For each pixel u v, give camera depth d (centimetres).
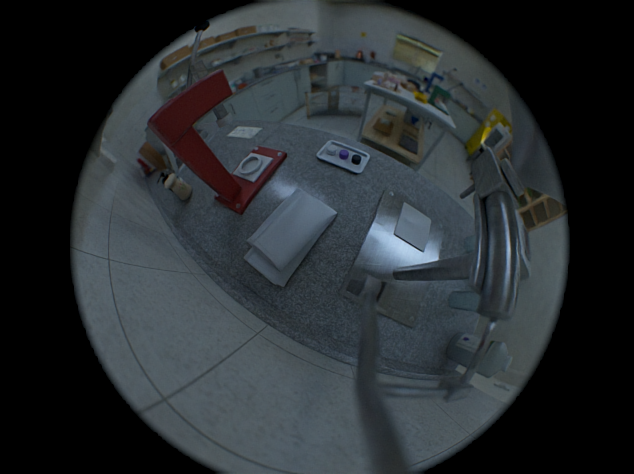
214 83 9.7
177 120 9.6
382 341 30.0
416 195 39.2
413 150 127.2
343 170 41.4
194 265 27.0
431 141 165.2
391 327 30.8
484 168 8.7
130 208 14.6
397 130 137.1
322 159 41.2
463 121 123.7
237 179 39.4
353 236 36.5
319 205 35.6
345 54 134.9
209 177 25.4
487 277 7.0
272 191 40.2
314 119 171.7
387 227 35.4
